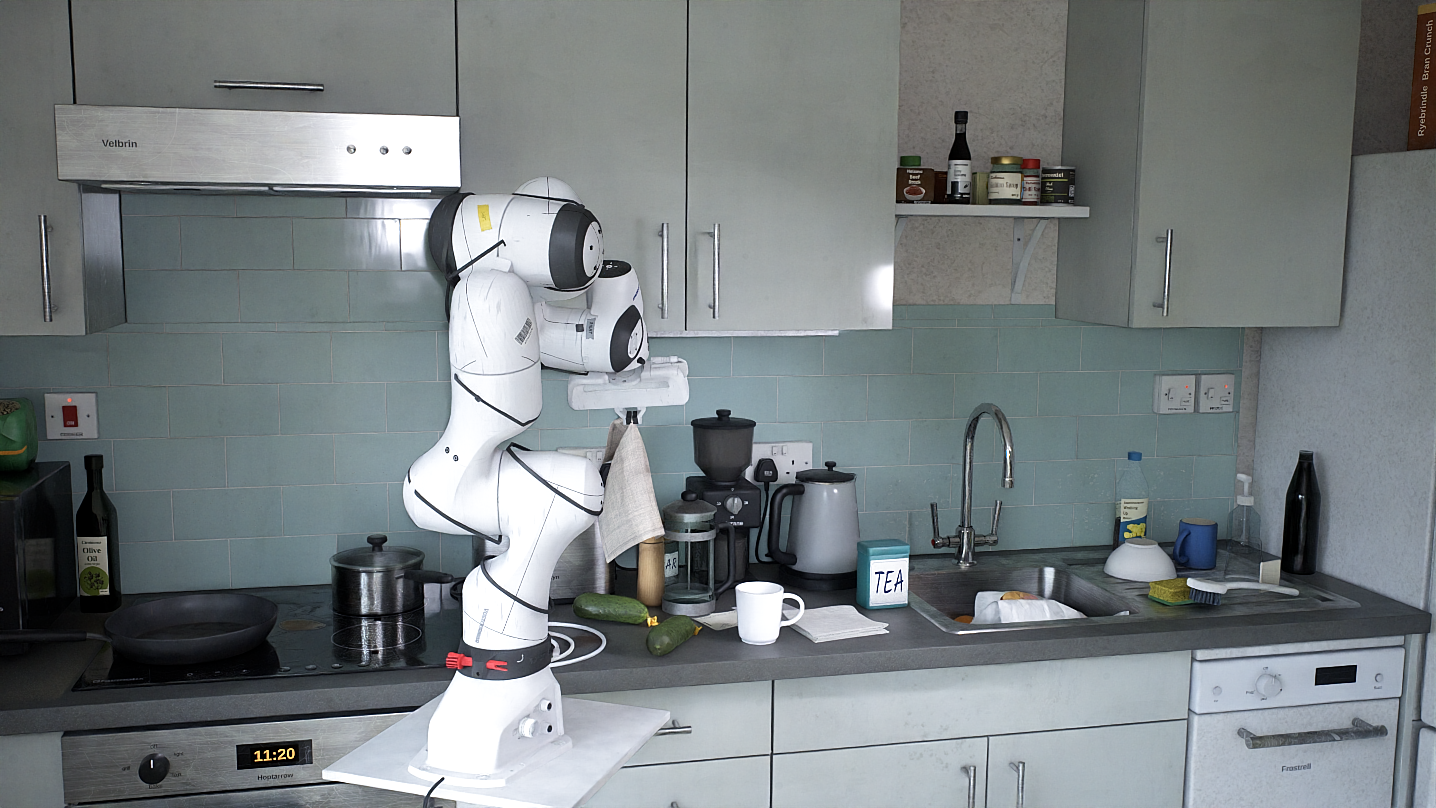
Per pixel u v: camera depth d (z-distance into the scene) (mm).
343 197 2483
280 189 2122
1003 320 2833
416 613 2360
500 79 2219
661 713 1825
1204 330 2951
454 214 1586
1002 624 2342
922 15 2712
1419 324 2488
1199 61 2520
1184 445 2977
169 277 2429
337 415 2531
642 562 2437
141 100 2094
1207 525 2763
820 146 2365
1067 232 2802
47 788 1946
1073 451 2913
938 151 2758
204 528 2500
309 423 2521
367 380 2536
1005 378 2851
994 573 2739
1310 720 2448
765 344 2714
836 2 2338
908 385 2800
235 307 2462
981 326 2823
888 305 2435
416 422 2568
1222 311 2601
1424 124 2546
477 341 1537
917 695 2263
